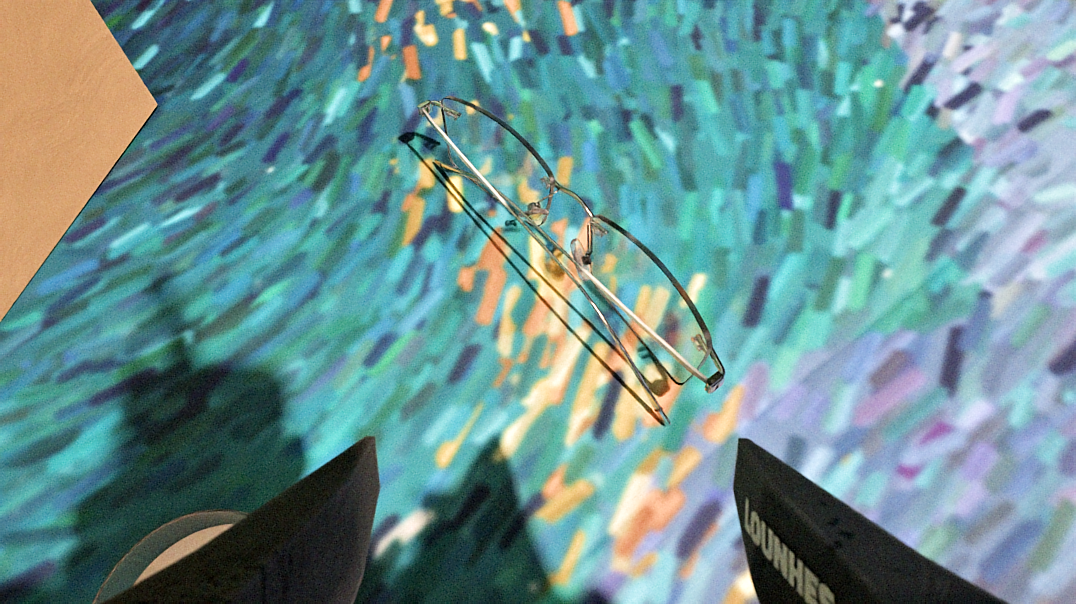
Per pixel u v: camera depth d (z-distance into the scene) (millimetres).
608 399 233
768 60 302
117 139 299
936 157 270
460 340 248
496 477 223
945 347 232
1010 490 209
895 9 312
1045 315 235
